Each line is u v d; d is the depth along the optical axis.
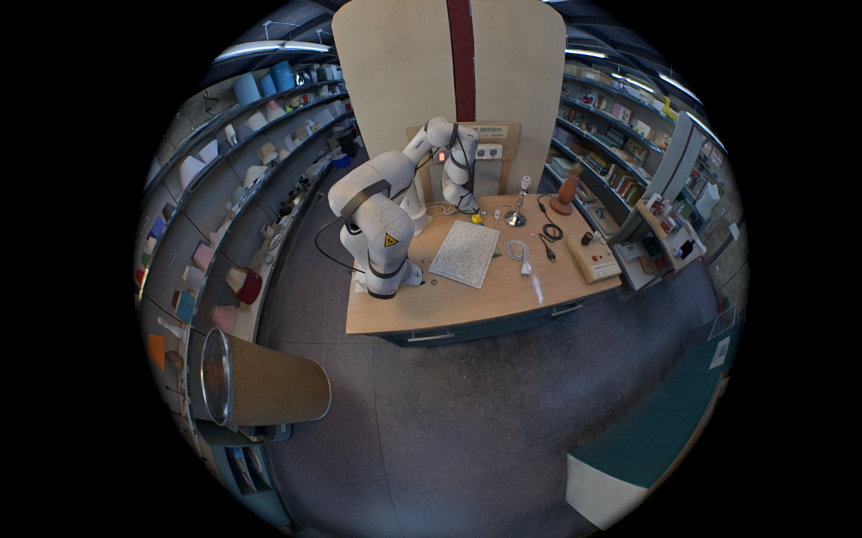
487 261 0.654
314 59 1.825
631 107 0.643
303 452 0.739
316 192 2.443
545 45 0.239
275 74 0.912
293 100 1.678
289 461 0.635
